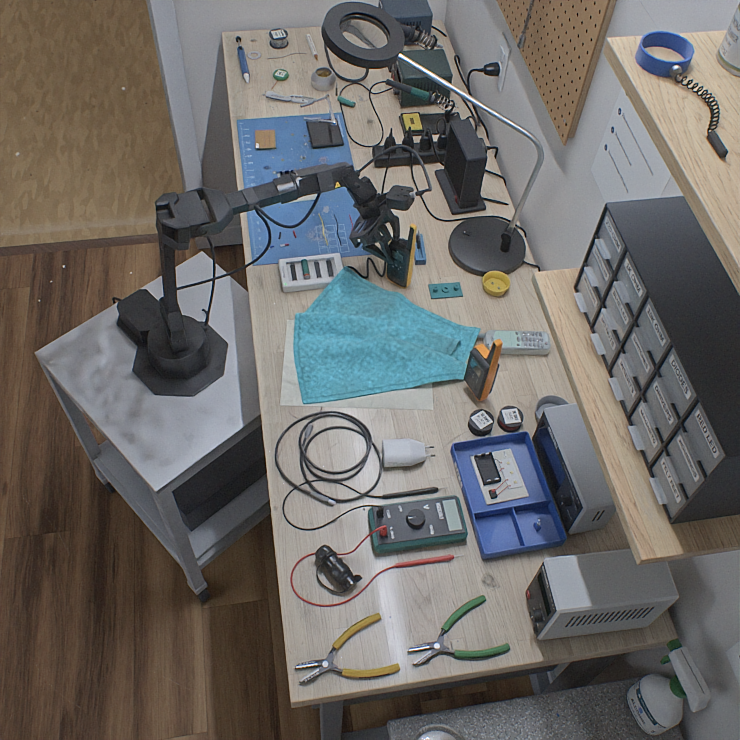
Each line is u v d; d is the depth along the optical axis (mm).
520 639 1287
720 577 1183
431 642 1273
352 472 1450
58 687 2022
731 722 1198
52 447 2417
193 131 2490
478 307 1688
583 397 1072
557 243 1670
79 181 3093
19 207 2998
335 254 1730
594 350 1119
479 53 2052
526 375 1591
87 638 2095
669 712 1241
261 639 2111
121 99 3394
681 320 933
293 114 2035
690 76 846
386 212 1624
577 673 1591
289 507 1405
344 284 1687
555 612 1175
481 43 2027
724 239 707
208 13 2200
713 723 1251
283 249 1759
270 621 2140
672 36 862
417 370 1565
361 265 1744
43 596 2154
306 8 2235
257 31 2241
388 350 1576
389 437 1495
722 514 970
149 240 2922
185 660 2072
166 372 1738
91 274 2821
